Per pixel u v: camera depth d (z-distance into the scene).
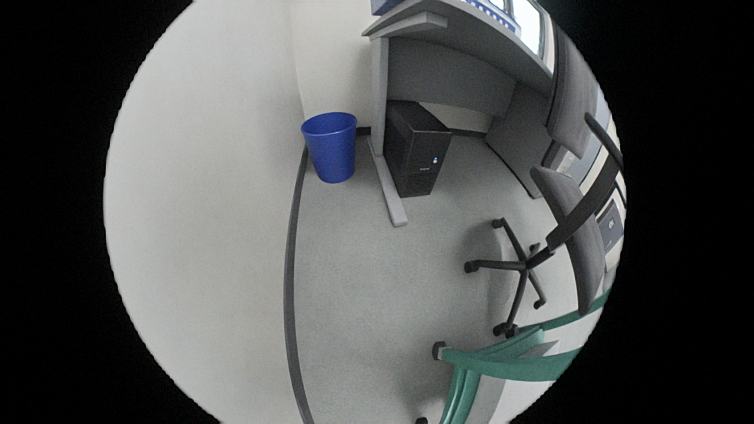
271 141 0.489
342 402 0.230
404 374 0.306
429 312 0.448
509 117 0.816
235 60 0.201
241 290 0.243
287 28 0.437
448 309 0.446
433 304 0.465
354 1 0.402
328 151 0.663
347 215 0.712
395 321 0.438
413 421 0.143
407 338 0.396
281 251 0.497
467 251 0.585
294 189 0.720
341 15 0.477
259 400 0.087
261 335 0.243
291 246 0.571
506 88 0.661
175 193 0.119
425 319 0.433
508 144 0.912
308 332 0.406
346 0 0.391
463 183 0.844
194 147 0.156
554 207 0.189
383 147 0.932
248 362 0.151
